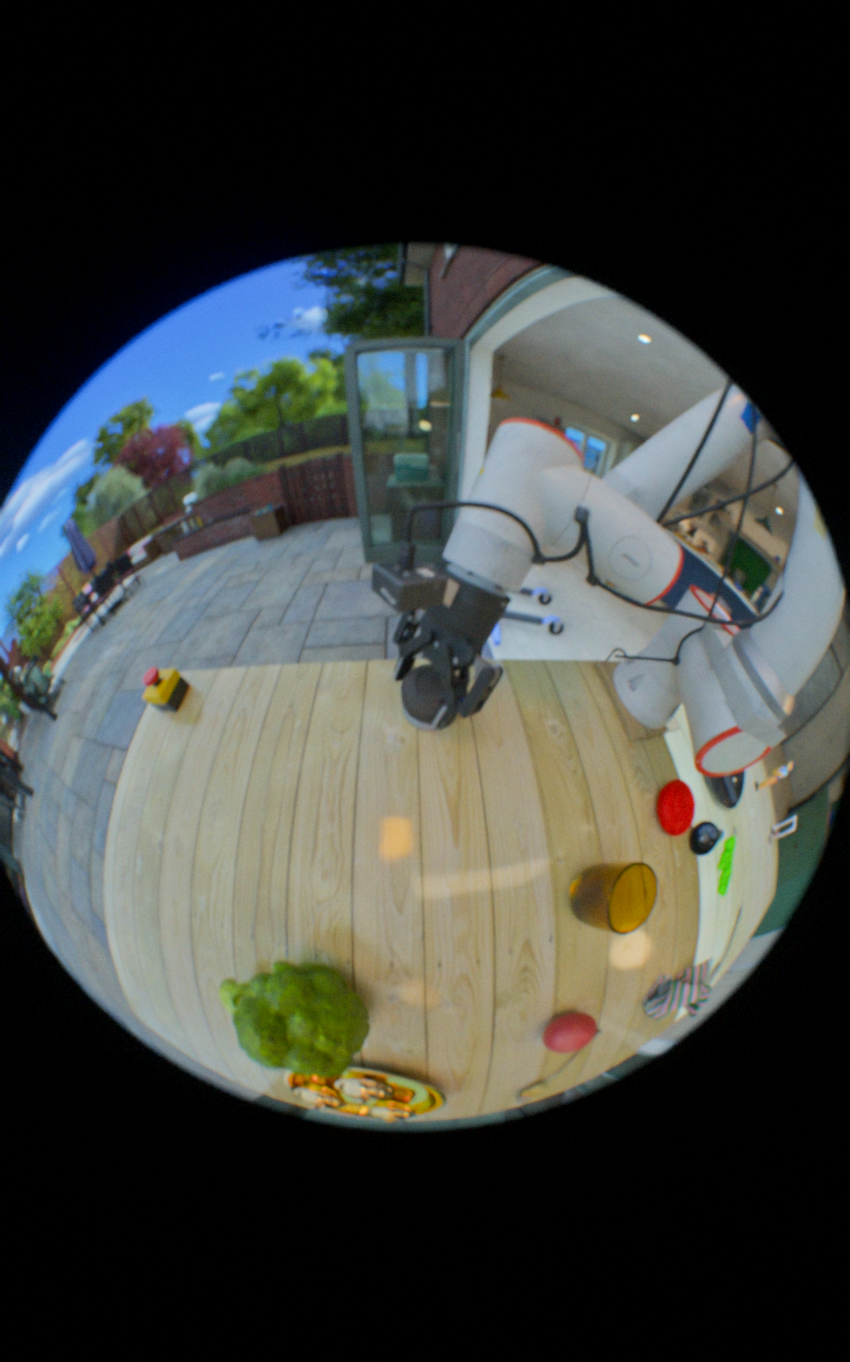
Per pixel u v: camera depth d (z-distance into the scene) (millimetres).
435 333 789
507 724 320
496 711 333
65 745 848
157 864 173
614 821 226
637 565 121
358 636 1538
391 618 1644
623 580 140
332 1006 75
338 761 291
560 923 162
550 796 257
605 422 1745
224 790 258
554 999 94
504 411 2112
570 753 289
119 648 1689
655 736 291
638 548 113
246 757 289
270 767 283
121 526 3315
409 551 149
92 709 1152
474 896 196
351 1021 66
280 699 347
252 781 269
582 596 1922
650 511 121
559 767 279
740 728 87
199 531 2885
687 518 95
